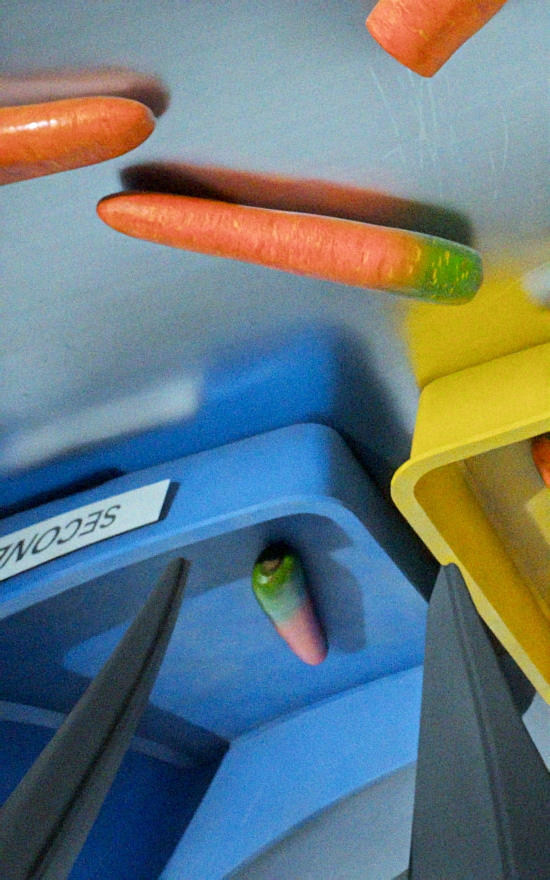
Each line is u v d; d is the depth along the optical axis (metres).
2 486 0.330
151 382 0.306
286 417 0.338
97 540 0.305
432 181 0.266
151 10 0.208
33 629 0.399
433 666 0.103
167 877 0.530
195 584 0.413
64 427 0.314
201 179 0.247
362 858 0.515
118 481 0.335
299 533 0.400
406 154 0.256
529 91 0.249
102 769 0.074
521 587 0.472
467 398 0.317
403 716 0.538
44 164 0.209
